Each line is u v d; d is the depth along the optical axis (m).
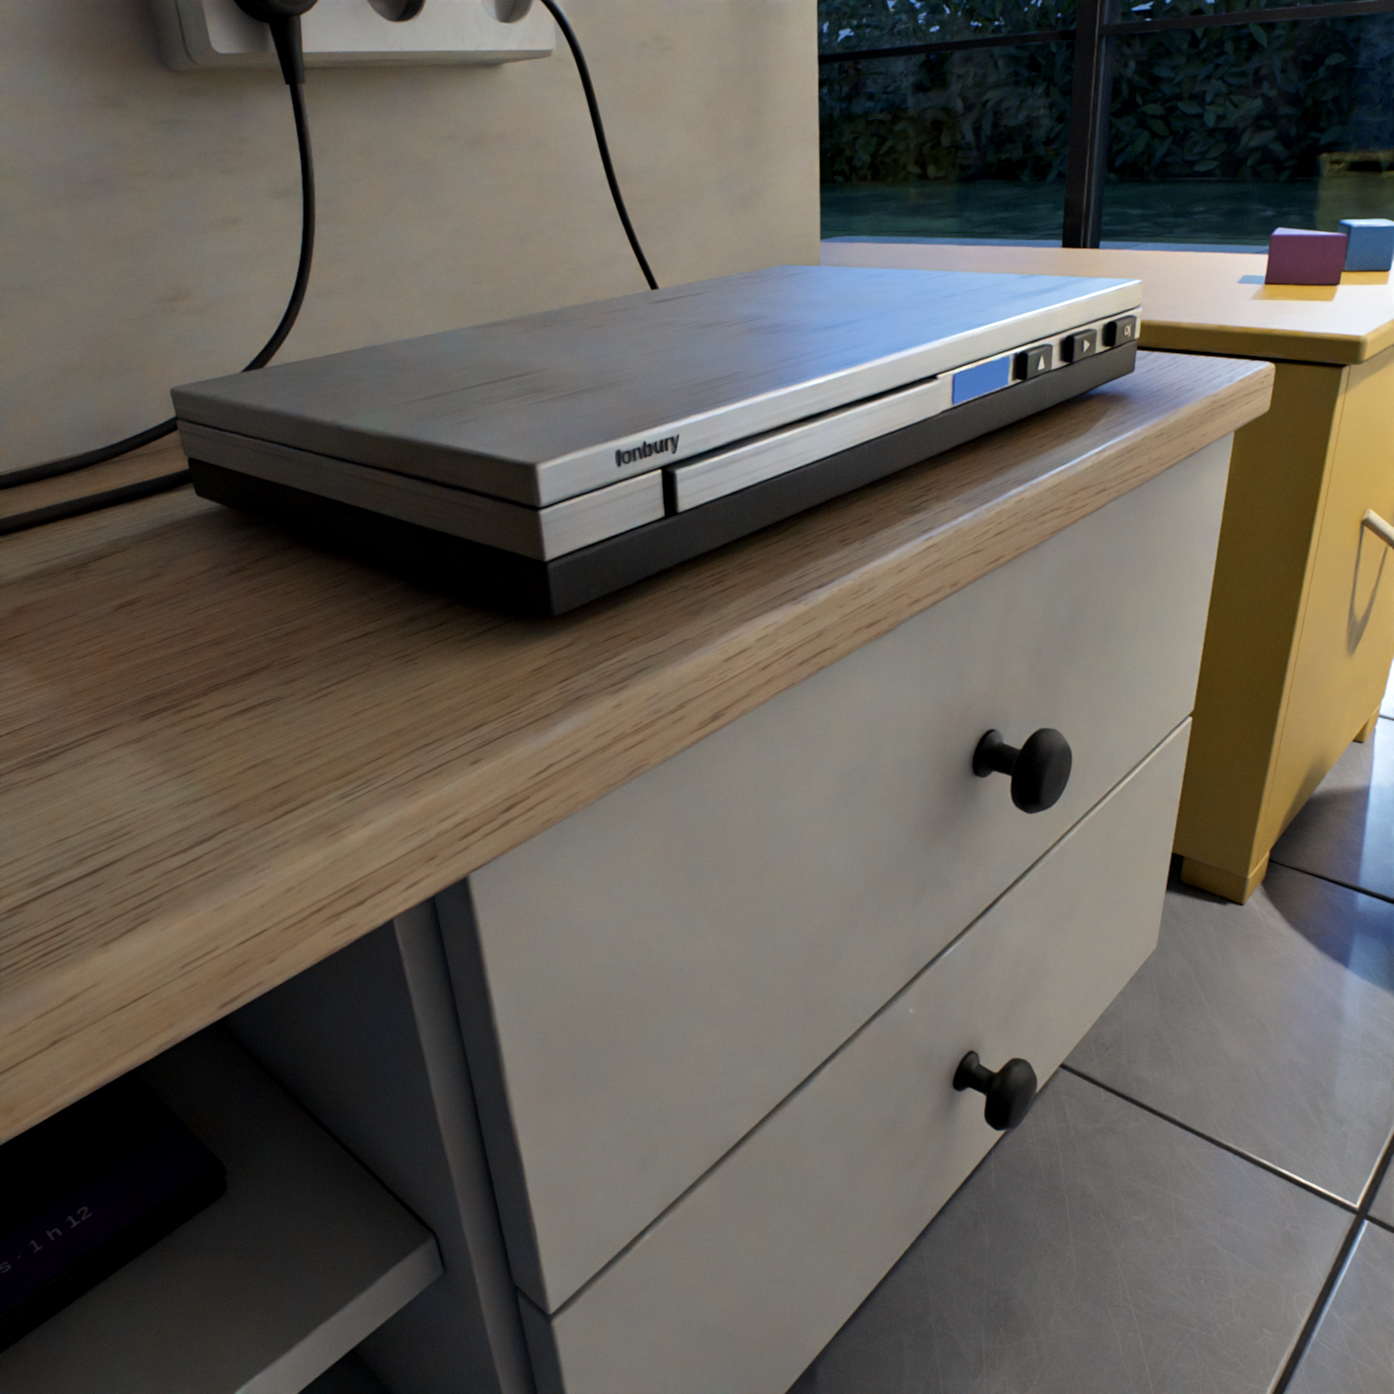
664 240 0.796
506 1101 0.298
